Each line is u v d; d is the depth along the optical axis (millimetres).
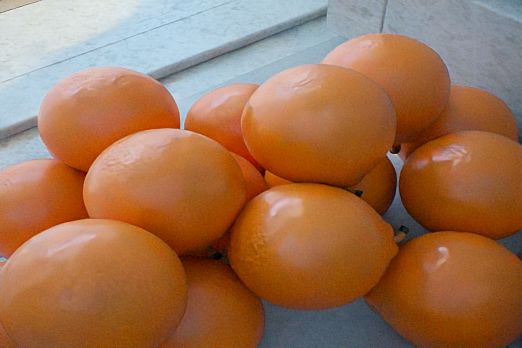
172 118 360
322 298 299
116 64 529
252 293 323
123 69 362
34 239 270
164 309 259
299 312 370
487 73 439
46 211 351
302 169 318
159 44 548
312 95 310
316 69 323
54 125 346
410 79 357
